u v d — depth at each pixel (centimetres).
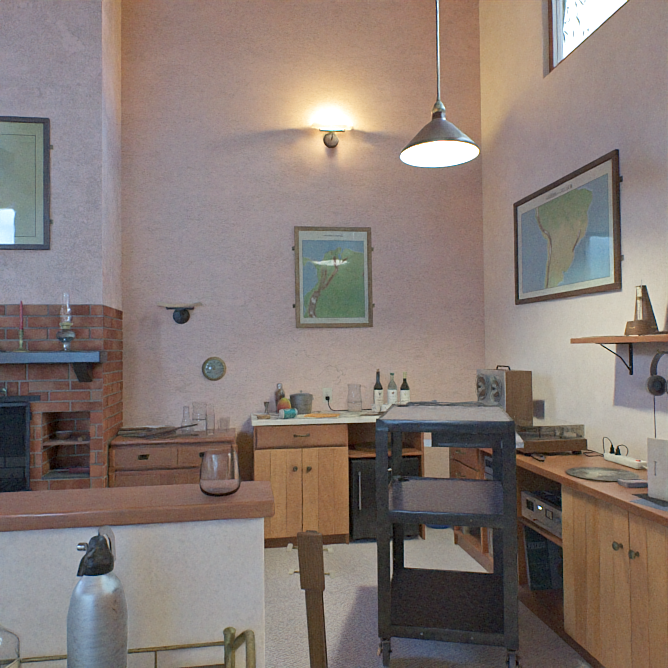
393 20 472.3
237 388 445.3
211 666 113.3
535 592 300.2
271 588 333.5
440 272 472.6
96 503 118.1
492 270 461.5
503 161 440.7
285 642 271.7
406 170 470.5
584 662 251.7
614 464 285.7
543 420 332.2
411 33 474.3
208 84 448.2
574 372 348.0
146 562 116.8
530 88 398.7
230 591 119.1
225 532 119.3
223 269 446.1
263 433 397.9
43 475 370.7
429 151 300.1
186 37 446.6
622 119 302.5
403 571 305.3
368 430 457.4
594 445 328.6
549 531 281.2
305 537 151.4
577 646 259.1
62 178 373.5
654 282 279.8
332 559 378.5
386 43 470.8
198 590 118.2
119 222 428.6
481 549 358.9
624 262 301.7
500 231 446.7
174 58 444.8
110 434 391.6
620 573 222.8
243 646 119.2
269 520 397.0
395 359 464.9
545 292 378.8
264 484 133.2
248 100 452.5
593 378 329.1
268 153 453.8
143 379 434.9
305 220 456.8
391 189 468.2
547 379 379.0
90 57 378.2
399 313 466.4
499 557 300.7
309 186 458.0
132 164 437.9
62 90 375.0
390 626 244.9
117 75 425.2
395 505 256.5
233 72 451.3
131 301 435.1
